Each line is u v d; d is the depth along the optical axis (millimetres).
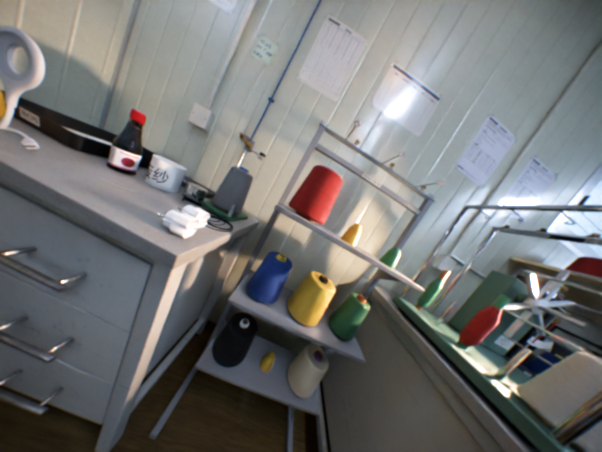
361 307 481
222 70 581
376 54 584
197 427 511
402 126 642
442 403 347
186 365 655
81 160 312
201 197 483
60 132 322
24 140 247
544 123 622
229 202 477
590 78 595
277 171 682
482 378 290
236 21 559
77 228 240
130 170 377
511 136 646
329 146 660
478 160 669
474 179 687
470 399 280
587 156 664
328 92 613
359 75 601
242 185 481
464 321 574
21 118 320
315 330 479
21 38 216
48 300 270
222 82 604
